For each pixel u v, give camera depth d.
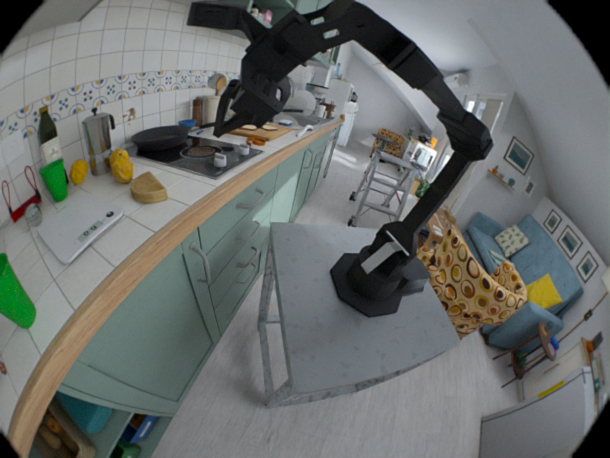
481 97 1.743
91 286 0.214
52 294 0.172
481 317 0.795
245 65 0.140
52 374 0.106
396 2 1.075
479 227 1.972
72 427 0.172
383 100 4.525
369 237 0.684
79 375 0.175
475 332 1.320
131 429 0.448
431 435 0.705
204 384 0.825
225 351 0.986
